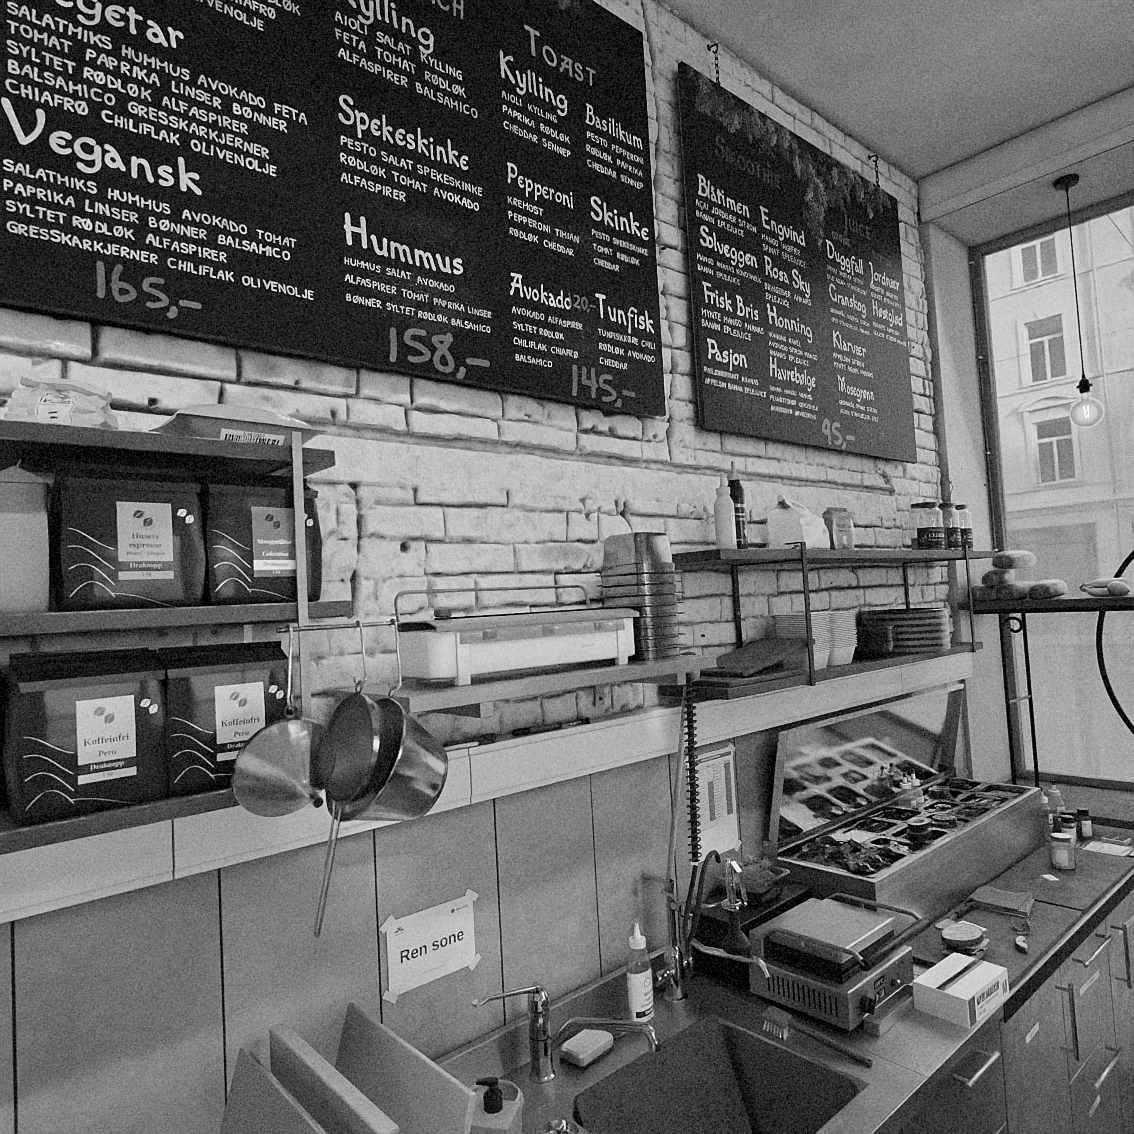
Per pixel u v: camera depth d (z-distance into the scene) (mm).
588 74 2123
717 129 2503
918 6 2520
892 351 3204
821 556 2353
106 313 1304
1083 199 3460
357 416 1648
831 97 2963
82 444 1093
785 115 2878
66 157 1282
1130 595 3116
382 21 1702
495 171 1882
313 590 1310
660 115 2405
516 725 1863
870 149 3326
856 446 2948
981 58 2788
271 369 1535
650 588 1881
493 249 1860
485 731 1801
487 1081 1394
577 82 2092
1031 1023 2039
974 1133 1778
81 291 1282
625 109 2213
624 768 2075
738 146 2574
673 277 2374
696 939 2140
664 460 2300
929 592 3374
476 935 1736
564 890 1909
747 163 2602
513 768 1770
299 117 1558
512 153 1921
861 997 1818
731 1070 1843
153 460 1216
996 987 1895
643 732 2056
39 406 1146
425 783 1199
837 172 3007
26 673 1060
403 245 1695
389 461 1689
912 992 1947
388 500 1691
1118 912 2583
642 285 2206
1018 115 3144
